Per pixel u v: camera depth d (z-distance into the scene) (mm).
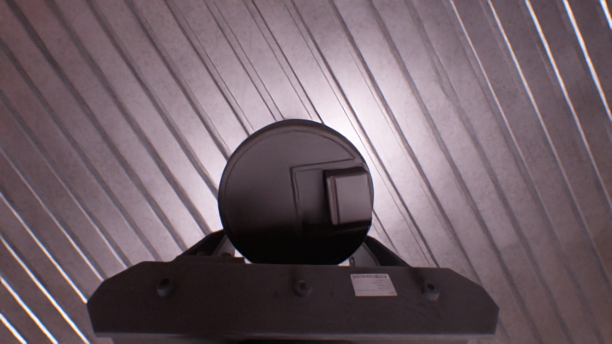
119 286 65
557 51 272
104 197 292
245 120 292
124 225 298
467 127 291
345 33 278
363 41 269
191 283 67
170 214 296
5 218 295
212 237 127
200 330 57
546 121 283
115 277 67
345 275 73
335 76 274
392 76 274
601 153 290
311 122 111
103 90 274
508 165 291
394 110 280
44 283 314
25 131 282
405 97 278
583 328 325
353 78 274
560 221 302
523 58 273
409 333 59
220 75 273
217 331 57
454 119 282
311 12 264
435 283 70
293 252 116
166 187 291
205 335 56
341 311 63
